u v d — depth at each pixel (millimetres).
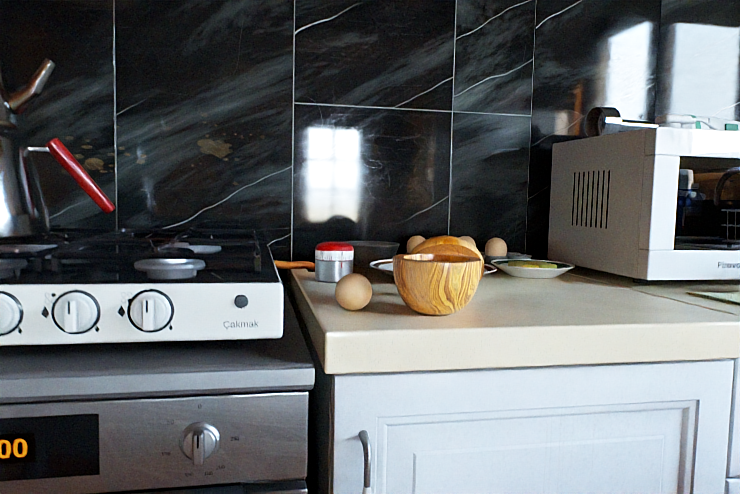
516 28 1241
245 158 1152
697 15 1324
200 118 1129
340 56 1172
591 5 1271
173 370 575
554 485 682
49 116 1075
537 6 1247
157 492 602
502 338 626
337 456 625
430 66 1211
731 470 749
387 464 647
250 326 630
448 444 654
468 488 660
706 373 710
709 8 1329
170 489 615
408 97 1207
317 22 1158
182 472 591
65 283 593
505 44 1239
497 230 1271
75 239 821
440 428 657
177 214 1135
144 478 584
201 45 1118
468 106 1235
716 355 682
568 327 642
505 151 1259
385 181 1213
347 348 592
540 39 1254
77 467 569
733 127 1200
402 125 1210
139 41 1096
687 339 672
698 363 707
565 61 1270
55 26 1065
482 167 1252
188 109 1123
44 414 560
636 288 936
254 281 631
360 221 1209
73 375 557
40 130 1074
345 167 1193
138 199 1119
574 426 689
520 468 671
